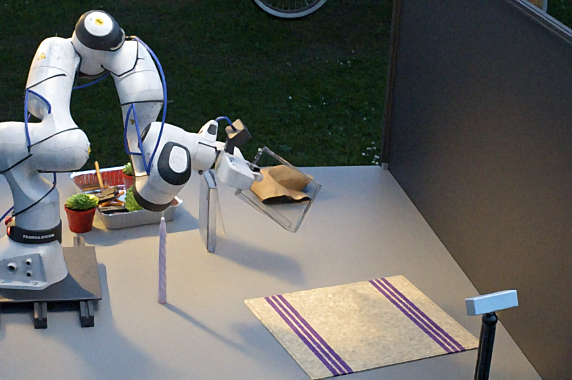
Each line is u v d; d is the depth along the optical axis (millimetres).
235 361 2741
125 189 3632
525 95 2799
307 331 2880
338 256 3283
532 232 2778
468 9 3149
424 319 2965
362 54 7736
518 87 2839
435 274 3211
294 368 2727
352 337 2864
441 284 3157
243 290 3068
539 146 2728
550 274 2683
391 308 3011
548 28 2613
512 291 2045
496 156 2987
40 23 8040
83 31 2956
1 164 2861
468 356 2815
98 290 2945
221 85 6978
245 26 8220
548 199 2686
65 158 2840
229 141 3025
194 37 7898
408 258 3294
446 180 3355
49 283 2953
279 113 6573
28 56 7323
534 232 2767
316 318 2943
